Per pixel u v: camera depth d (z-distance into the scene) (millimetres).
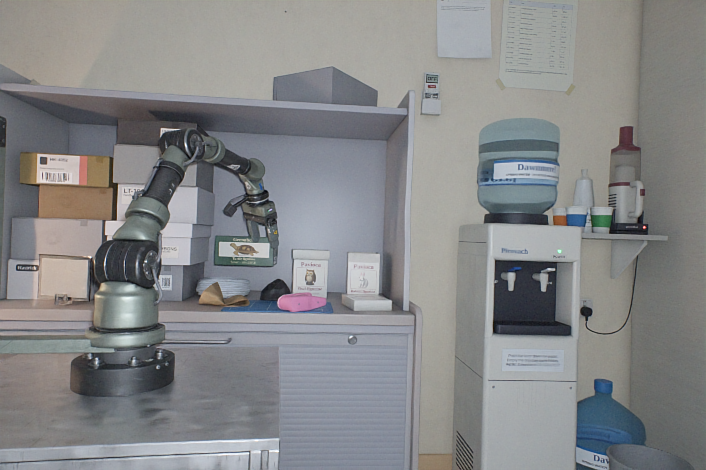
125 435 681
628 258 1874
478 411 1603
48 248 1448
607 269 1981
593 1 1977
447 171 1922
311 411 1357
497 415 1562
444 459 1905
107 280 888
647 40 1939
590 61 1976
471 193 1931
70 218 1459
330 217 1850
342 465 1365
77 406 787
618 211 1822
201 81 1838
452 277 1923
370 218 1864
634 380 1942
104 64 1807
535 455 1573
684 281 1704
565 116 1966
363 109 1460
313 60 1875
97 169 1456
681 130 1743
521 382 1570
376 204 1866
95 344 856
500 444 1563
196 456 669
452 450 1867
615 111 1985
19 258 1441
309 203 1843
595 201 1977
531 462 1572
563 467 1582
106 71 1807
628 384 1988
